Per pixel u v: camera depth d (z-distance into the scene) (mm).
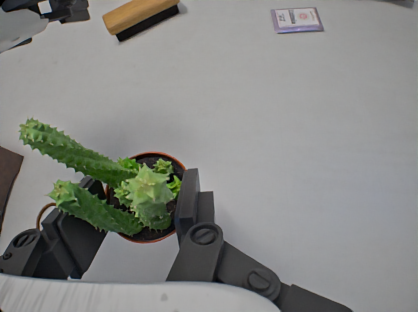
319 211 223
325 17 306
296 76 278
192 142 266
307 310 53
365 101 256
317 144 246
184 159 260
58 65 343
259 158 249
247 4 332
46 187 271
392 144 235
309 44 293
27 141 66
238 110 272
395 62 269
